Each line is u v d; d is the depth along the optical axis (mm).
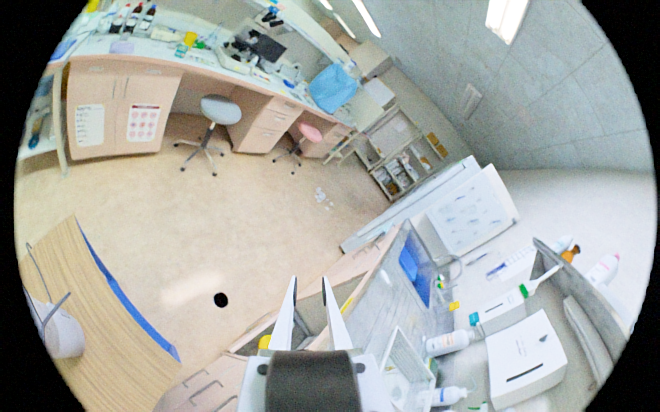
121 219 627
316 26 1312
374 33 2996
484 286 840
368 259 1011
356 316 478
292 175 2190
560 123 680
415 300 801
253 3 714
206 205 1165
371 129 4892
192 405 235
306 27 1278
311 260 1654
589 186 469
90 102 275
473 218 1251
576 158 652
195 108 1403
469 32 965
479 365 423
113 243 538
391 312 610
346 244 1975
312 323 1047
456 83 2118
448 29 1187
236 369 447
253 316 991
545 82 591
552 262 378
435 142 3864
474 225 1254
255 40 796
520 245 848
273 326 944
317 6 3895
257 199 1580
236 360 533
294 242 1629
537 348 224
